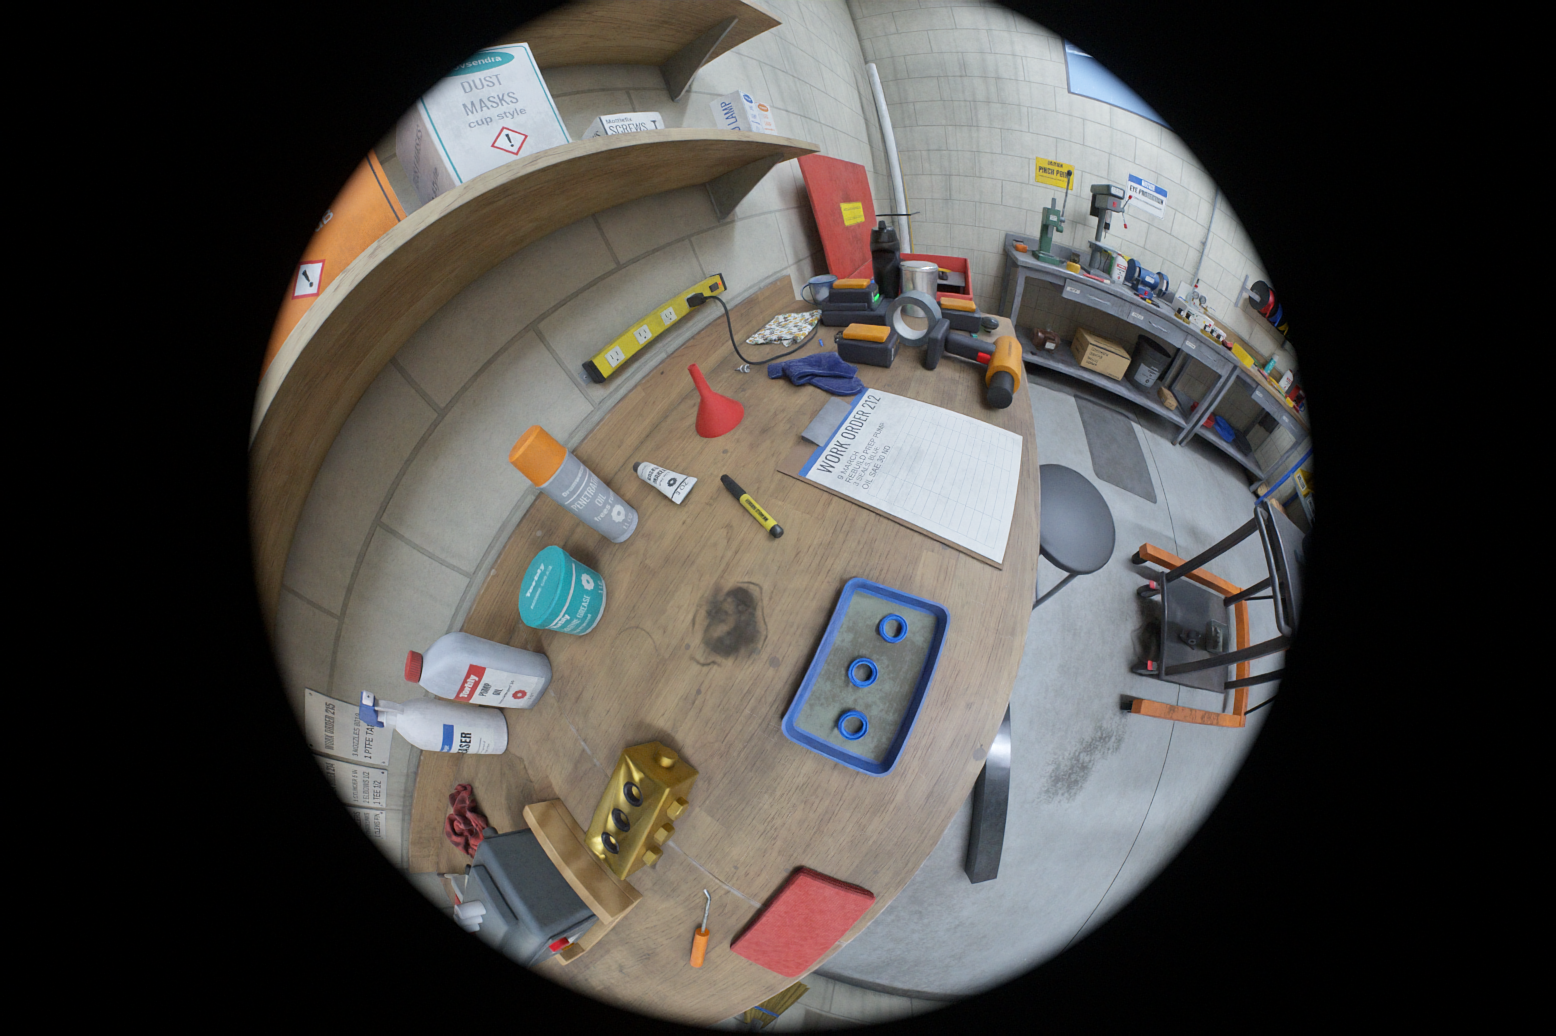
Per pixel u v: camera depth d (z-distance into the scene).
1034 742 0.522
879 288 0.584
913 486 0.316
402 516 0.170
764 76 0.249
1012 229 1.035
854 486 0.338
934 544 0.274
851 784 0.163
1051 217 0.624
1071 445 1.131
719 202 0.437
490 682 0.189
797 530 0.330
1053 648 0.694
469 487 0.271
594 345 0.395
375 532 0.127
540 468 0.251
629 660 0.281
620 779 0.152
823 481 0.355
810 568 0.299
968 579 0.242
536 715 0.246
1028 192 0.730
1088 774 0.316
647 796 0.142
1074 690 0.558
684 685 0.253
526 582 0.280
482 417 0.266
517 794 0.159
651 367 0.519
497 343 0.249
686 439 0.493
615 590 0.345
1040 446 1.201
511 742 0.216
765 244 0.639
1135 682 0.411
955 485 0.300
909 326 0.550
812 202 0.584
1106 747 0.339
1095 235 0.562
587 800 0.169
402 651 0.147
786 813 0.156
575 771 0.195
